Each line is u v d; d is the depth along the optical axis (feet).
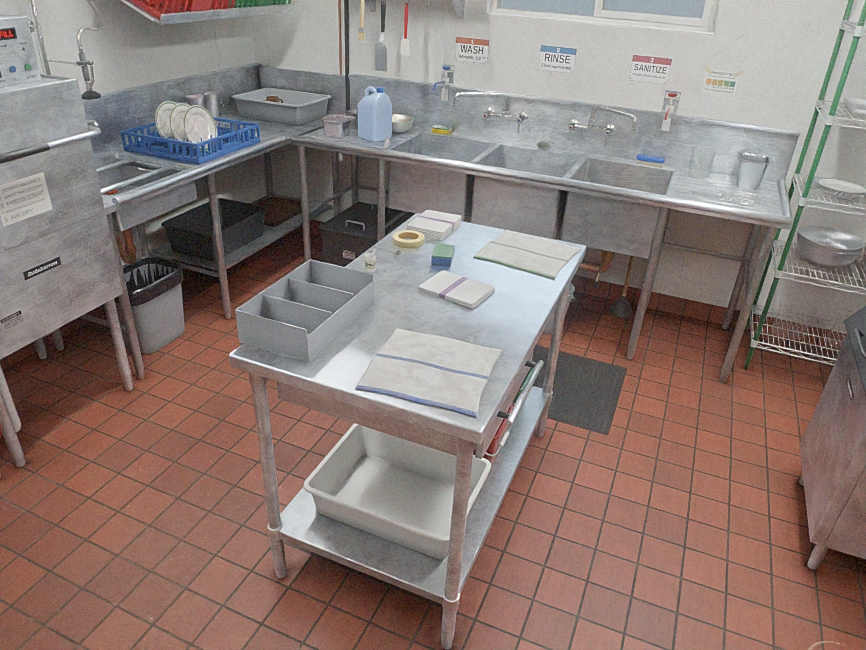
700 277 12.163
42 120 7.223
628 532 7.726
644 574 7.193
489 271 7.071
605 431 9.375
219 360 10.540
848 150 10.244
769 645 6.460
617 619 6.677
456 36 11.947
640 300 10.561
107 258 8.583
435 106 12.646
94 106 10.352
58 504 7.680
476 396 5.032
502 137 12.392
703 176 10.900
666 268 12.351
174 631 6.327
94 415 9.169
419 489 7.112
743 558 7.436
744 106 10.572
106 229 8.453
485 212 11.202
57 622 6.329
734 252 11.703
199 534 7.408
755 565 7.352
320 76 13.341
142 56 11.094
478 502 6.998
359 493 7.018
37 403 9.337
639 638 6.492
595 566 7.267
